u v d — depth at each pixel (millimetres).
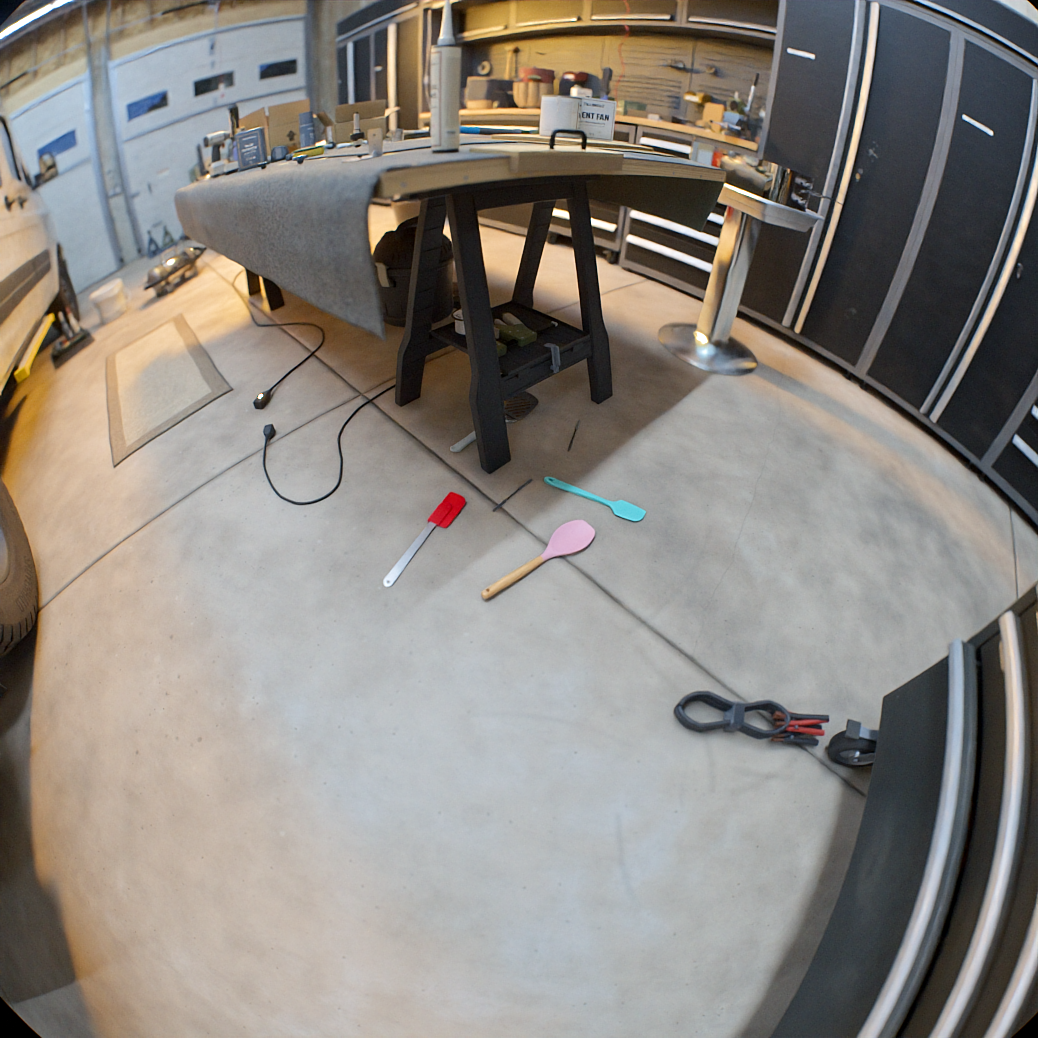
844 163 1147
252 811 610
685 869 595
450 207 801
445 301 1623
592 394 1425
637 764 737
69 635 754
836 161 1158
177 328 1898
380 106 1252
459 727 776
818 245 1488
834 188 1259
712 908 536
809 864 565
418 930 511
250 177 732
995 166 602
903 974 147
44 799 447
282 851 571
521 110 2028
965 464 1442
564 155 602
